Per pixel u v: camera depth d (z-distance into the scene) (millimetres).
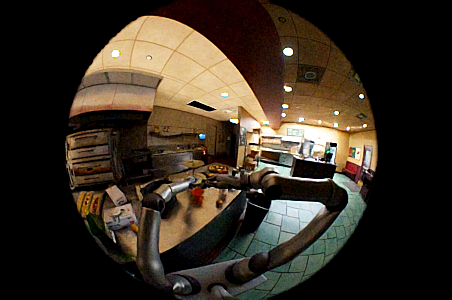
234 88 1564
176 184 382
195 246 342
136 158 1619
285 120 4143
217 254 559
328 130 2545
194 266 334
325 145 2575
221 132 5771
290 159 3921
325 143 2792
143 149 2205
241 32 243
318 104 1350
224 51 498
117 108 716
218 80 1307
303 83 967
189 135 3772
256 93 1315
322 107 1351
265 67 634
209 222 420
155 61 571
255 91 1252
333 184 85
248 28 185
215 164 1614
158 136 2643
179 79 1184
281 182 160
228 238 826
